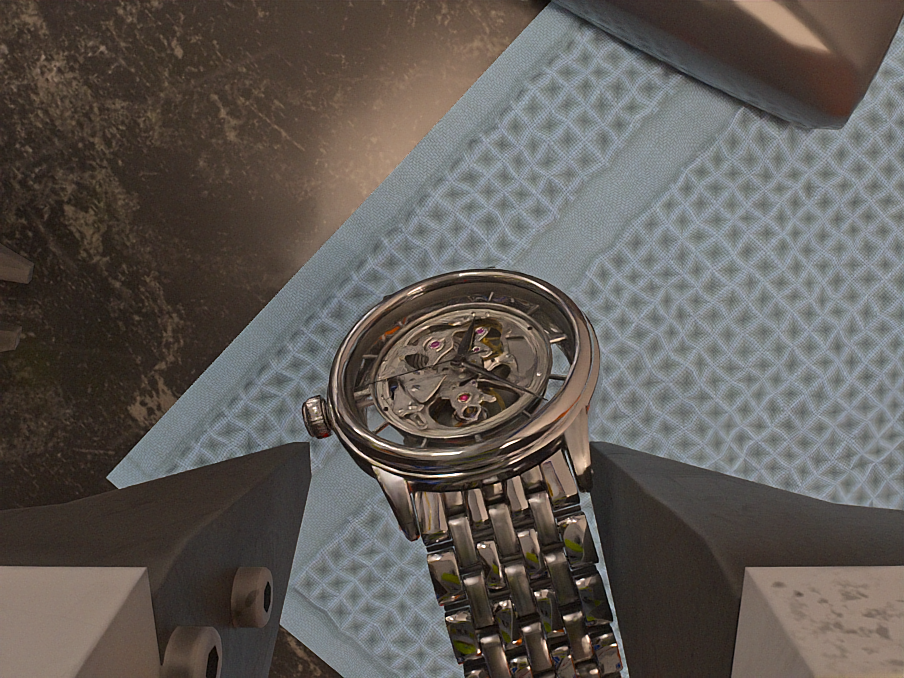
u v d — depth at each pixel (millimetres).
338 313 239
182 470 242
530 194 238
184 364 242
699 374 247
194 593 64
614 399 246
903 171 243
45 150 233
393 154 238
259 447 242
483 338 117
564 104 236
